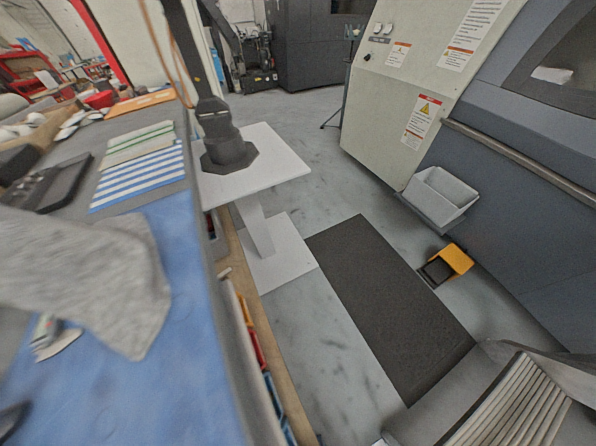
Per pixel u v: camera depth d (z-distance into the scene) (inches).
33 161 17.92
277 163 21.90
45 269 5.19
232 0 109.44
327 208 55.66
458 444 17.75
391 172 51.55
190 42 12.98
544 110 21.06
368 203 56.28
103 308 6.90
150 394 5.70
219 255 36.95
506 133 25.85
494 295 36.83
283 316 37.30
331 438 24.96
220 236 36.04
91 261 6.43
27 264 4.72
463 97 29.52
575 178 20.03
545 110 20.97
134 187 13.36
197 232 10.41
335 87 133.91
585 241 20.31
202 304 7.80
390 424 25.50
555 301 25.41
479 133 29.15
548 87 20.22
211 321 7.35
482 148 29.27
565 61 29.26
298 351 33.22
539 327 31.47
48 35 286.21
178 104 25.91
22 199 12.92
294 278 42.06
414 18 32.27
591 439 21.57
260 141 25.56
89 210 12.02
